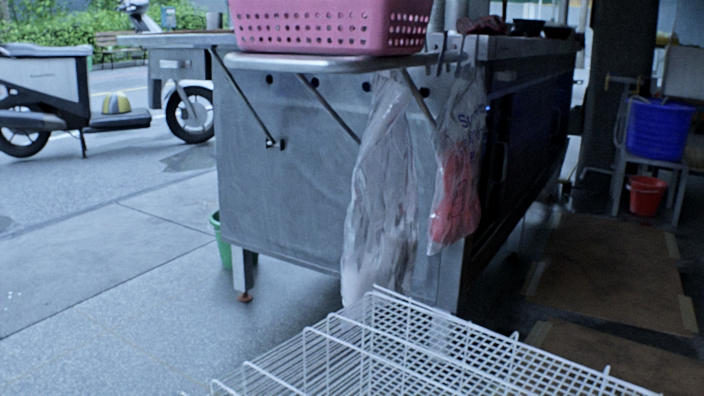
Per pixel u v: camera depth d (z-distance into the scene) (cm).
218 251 198.6
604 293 166.5
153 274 178.1
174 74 148.2
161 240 207.2
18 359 125.2
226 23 1563.0
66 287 165.5
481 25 97.7
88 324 144.8
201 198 259.3
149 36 104.3
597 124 271.3
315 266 137.7
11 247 194.1
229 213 151.1
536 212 246.2
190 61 142.8
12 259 183.6
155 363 129.3
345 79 118.0
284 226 140.2
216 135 145.8
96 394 115.5
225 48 135.6
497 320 152.8
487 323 151.3
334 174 126.5
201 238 210.3
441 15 113.9
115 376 122.8
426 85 107.4
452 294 117.0
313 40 69.6
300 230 137.3
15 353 127.6
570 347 137.1
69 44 1109.1
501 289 171.7
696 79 240.2
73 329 141.6
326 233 132.7
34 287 163.9
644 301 160.1
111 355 131.2
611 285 171.9
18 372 120.0
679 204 224.0
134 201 252.9
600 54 260.8
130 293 164.3
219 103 141.6
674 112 215.6
